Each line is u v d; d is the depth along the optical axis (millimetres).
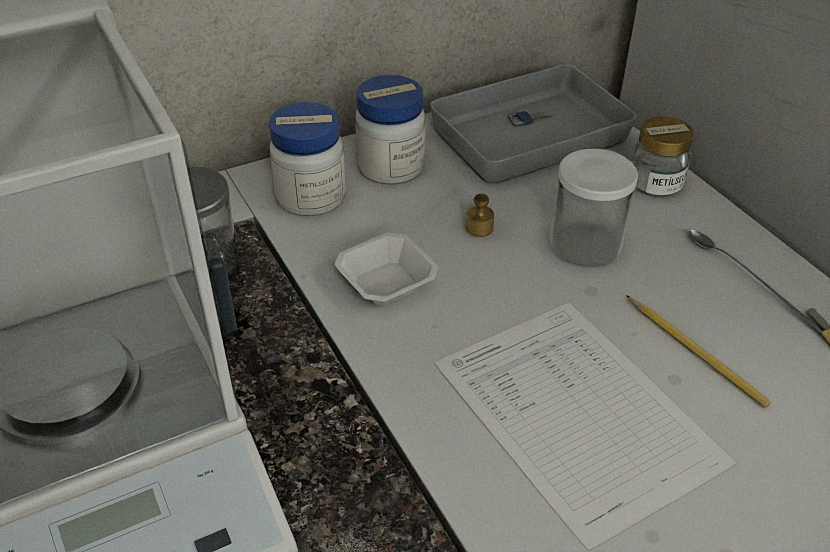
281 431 703
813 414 721
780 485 671
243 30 896
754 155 991
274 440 696
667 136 902
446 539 633
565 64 1139
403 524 641
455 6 1002
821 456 691
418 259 833
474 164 956
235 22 887
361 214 911
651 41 1084
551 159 964
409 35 996
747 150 998
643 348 775
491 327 792
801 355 770
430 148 1001
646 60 1103
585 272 848
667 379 748
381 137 908
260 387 736
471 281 837
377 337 782
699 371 755
